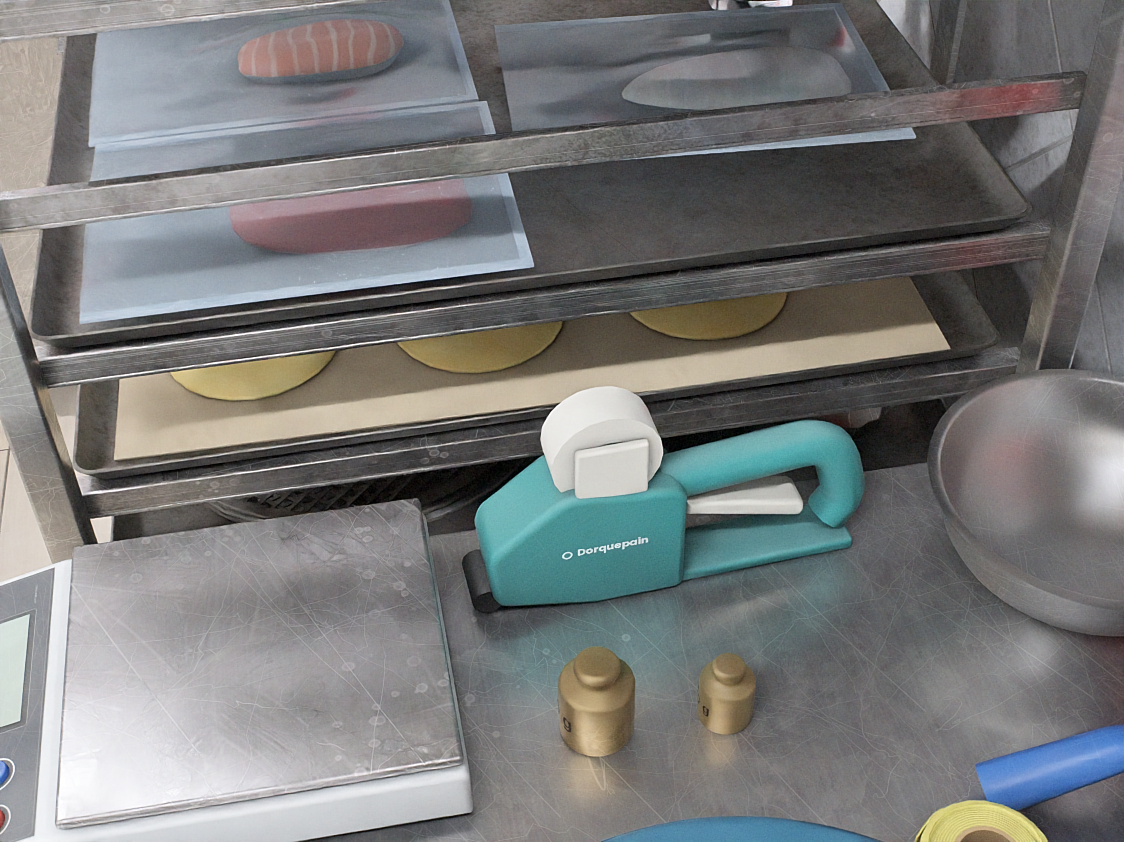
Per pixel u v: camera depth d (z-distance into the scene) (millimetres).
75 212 757
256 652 722
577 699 713
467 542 843
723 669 724
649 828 542
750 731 745
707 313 1021
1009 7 1082
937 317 1024
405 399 965
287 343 839
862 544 838
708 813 710
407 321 845
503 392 968
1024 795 686
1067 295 895
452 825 707
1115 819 703
